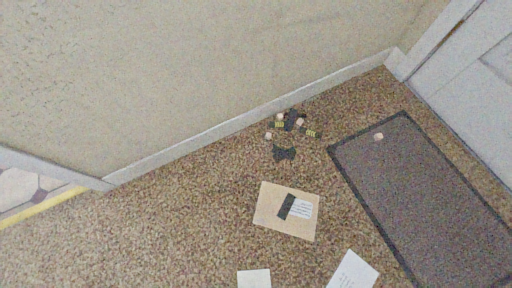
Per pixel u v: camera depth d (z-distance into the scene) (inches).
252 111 32.81
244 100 29.80
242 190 32.07
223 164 33.92
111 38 15.43
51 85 16.38
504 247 26.37
